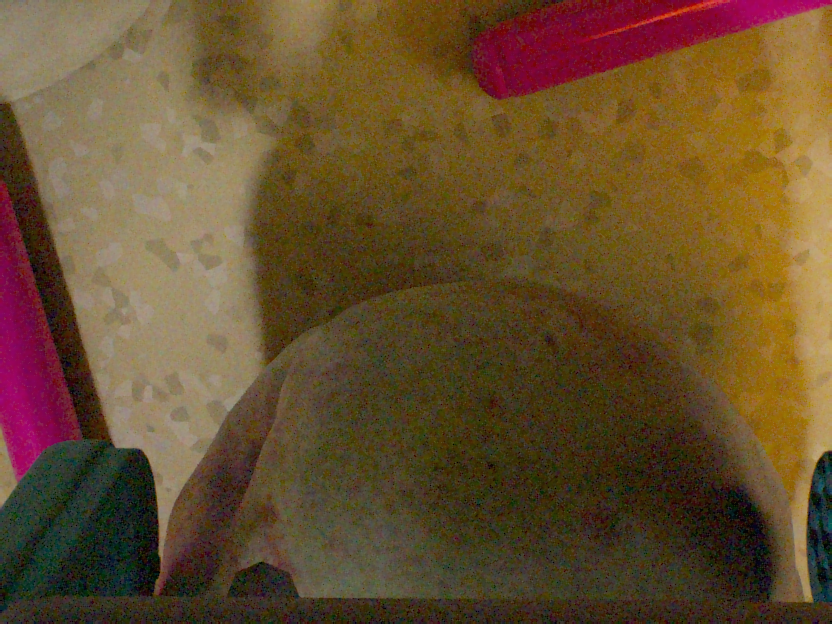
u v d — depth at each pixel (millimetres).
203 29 167
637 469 116
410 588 108
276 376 143
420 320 124
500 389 118
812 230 167
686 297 171
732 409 133
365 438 114
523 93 157
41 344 172
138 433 183
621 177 168
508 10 163
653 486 116
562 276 172
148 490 130
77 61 157
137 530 127
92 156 173
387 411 115
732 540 120
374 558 109
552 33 153
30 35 129
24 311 170
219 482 141
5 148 174
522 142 168
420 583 108
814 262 168
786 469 176
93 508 114
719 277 170
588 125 166
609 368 122
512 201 170
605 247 170
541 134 167
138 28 168
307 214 173
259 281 176
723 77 163
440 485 110
